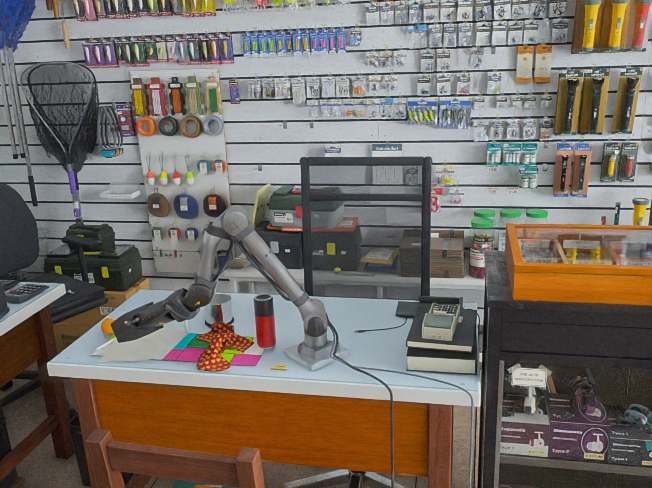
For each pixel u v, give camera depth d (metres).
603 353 1.580
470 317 1.841
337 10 3.070
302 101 3.203
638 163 3.025
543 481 2.131
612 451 1.694
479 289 3.045
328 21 3.094
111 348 1.927
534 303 1.568
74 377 1.864
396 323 2.031
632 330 1.548
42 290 2.401
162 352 1.889
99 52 3.328
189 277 3.697
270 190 3.420
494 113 3.072
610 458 1.701
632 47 2.816
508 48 2.971
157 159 3.475
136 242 3.680
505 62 2.993
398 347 1.875
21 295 2.337
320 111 3.236
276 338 1.964
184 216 3.502
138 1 3.182
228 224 1.666
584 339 1.579
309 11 3.097
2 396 3.176
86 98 3.423
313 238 2.422
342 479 2.306
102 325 2.005
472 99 3.073
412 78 3.098
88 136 3.437
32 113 3.456
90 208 3.672
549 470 2.114
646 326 1.536
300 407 1.762
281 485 2.319
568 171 3.030
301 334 1.983
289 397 1.759
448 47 3.034
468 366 1.695
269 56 3.202
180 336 1.987
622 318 1.541
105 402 1.892
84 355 1.908
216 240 1.707
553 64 2.954
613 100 2.951
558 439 1.718
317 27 3.113
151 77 3.285
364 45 3.095
